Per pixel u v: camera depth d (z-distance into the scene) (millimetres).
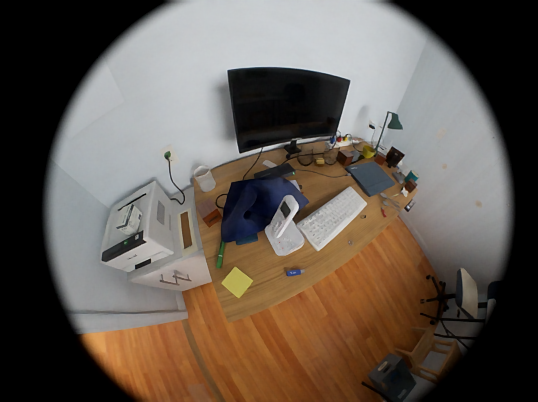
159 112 336
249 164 695
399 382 368
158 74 224
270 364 640
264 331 807
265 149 796
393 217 544
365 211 556
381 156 742
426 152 833
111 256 272
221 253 425
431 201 944
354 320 831
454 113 408
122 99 201
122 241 308
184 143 513
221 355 649
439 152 697
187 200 656
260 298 366
